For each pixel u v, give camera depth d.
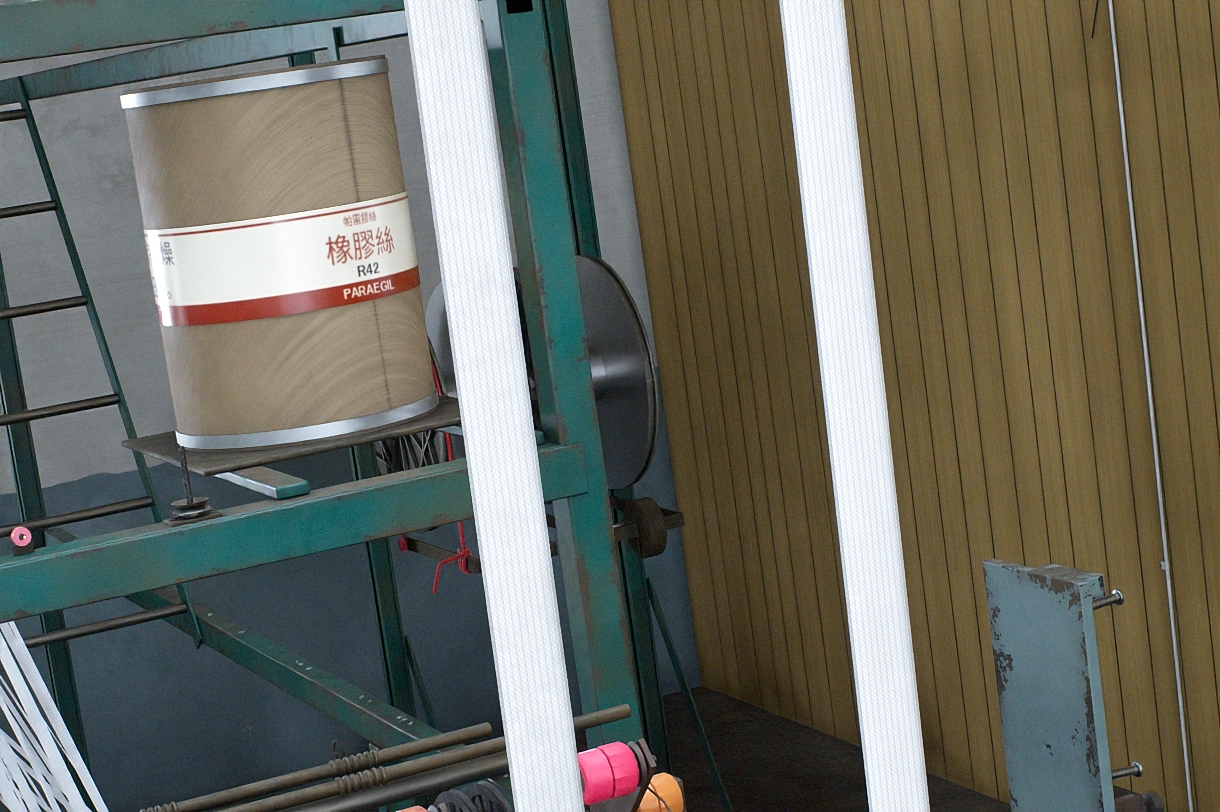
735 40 6.054
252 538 2.046
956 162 5.273
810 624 6.272
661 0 6.371
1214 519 4.702
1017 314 5.173
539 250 2.141
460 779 2.484
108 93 6.102
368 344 2.270
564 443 2.165
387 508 2.094
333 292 2.247
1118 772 2.077
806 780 5.945
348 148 2.251
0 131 5.997
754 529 6.456
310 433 2.253
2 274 4.337
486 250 0.800
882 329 5.680
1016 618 2.075
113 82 3.350
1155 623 4.935
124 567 2.001
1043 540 5.243
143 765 6.266
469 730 1.686
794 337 6.066
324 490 2.099
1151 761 5.036
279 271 2.231
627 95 6.656
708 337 6.489
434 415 2.324
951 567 5.601
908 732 0.891
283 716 6.416
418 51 0.783
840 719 6.222
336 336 2.252
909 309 5.557
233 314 2.242
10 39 1.931
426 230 6.485
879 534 0.876
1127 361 4.857
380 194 2.283
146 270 6.175
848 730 6.194
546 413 2.179
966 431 5.437
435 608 6.575
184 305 2.267
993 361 5.288
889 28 5.413
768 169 6.026
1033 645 2.059
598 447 2.179
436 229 0.792
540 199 2.138
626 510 4.550
